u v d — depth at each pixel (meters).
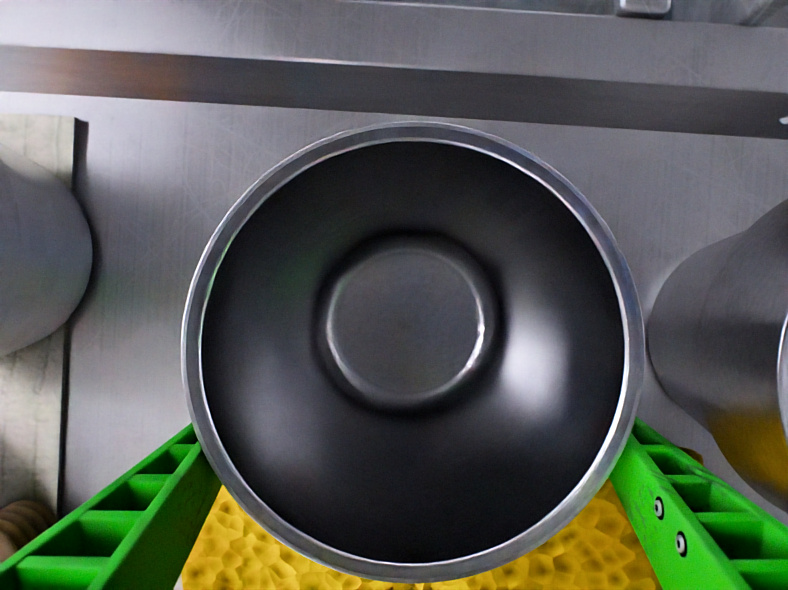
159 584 0.098
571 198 0.115
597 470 0.117
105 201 0.208
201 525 0.118
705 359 0.144
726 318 0.136
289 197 0.123
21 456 0.207
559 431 0.135
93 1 0.210
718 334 0.139
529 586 0.198
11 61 0.229
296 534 0.118
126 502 0.108
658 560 0.105
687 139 0.207
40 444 0.207
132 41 0.210
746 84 0.210
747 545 0.095
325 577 0.198
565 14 0.210
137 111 0.207
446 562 0.118
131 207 0.208
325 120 0.207
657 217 0.207
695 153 0.207
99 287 0.209
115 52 0.213
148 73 0.235
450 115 0.268
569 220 0.119
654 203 0.207
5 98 0.207
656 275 0.208
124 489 0.107
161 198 0.208
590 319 0.130
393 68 0.213
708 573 0.087
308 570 0.198
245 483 0.118
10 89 0.268
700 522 0.095
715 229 0.207
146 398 0.210
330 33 0.210
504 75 0.213
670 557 0.100
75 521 0.096
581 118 0.260
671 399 0.209
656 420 0.209
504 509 0.128
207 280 0.116
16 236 0.144
